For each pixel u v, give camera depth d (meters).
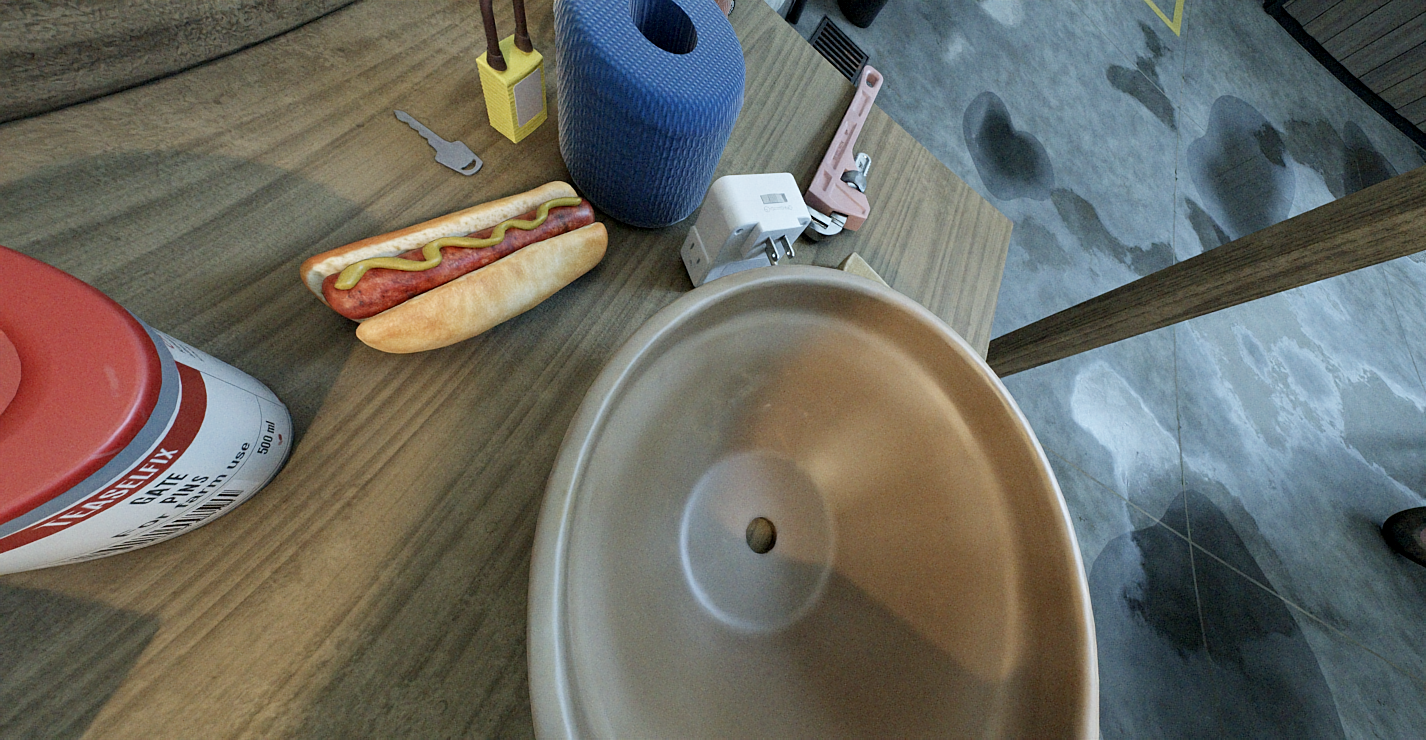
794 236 0.302
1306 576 2.287
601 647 0.168
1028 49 2.889
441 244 0.223
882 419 0.291
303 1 0.269
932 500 0.286
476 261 0.234
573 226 0.265
